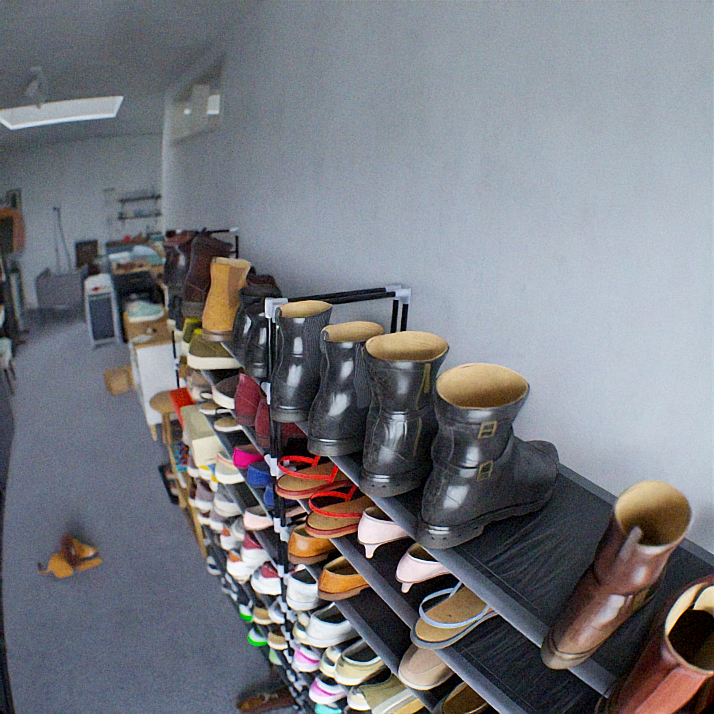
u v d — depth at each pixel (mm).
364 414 615
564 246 616
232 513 1341
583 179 562
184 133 2865
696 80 364
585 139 541
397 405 504
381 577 605
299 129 1235
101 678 1277
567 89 540
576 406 639
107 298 4488
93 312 4442
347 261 1130
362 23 899
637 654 276
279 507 867
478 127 705
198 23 1507
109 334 4630
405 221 919
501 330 753
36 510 2165
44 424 3065
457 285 826
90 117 3682
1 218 4352
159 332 3045
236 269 939
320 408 597
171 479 2522
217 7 1343
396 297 848
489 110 676
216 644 1610
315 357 669
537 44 555
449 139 769
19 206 5223
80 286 5146
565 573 421
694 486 464
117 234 6335
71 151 5445
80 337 4880
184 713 1229
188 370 1389
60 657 1302
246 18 1476
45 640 1357
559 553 452
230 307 970
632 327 539
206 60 1973
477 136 712
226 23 1550
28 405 3291
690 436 471
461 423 398
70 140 5344
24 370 3908
